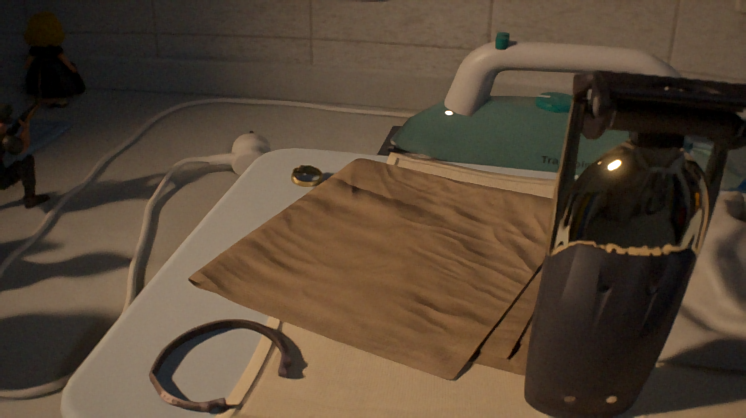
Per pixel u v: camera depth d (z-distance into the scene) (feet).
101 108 2.833
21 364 1.459
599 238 0.799
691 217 0.774
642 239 0.783
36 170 2.325
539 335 0.926
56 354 1.498
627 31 2.462
